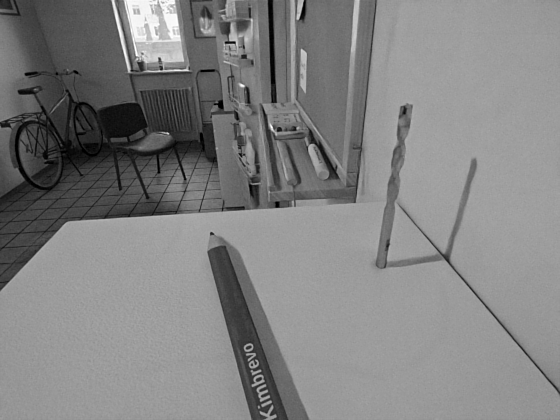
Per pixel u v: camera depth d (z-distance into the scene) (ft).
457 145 0.589
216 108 8.404
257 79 5.341
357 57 0.981
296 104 2.425
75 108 12.282
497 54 0.477
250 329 0.461
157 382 0.419
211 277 0.599
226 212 0.816
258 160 6.314
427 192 0.706
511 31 0.448
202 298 0.552
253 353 0.426
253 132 6.270
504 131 0.474
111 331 0.492
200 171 11.935
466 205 0.574
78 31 12.491
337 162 1.285
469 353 0.449
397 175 0.516
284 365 0.438
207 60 13.496
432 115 0.666
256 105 5.658
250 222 0.771
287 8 4.760
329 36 1.359
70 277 0.604
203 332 0.489
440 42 0.620
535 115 0.419
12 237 8.183
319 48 1.573
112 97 13.807
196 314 0.520
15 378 0.424
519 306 0.466
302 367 0.435
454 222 0.613
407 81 0.764
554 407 0.381
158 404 0.393
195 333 0.487
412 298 0.544
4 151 10.151
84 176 11.699
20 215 9.195
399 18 0.783
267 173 1.265
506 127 0.469
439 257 0.641
